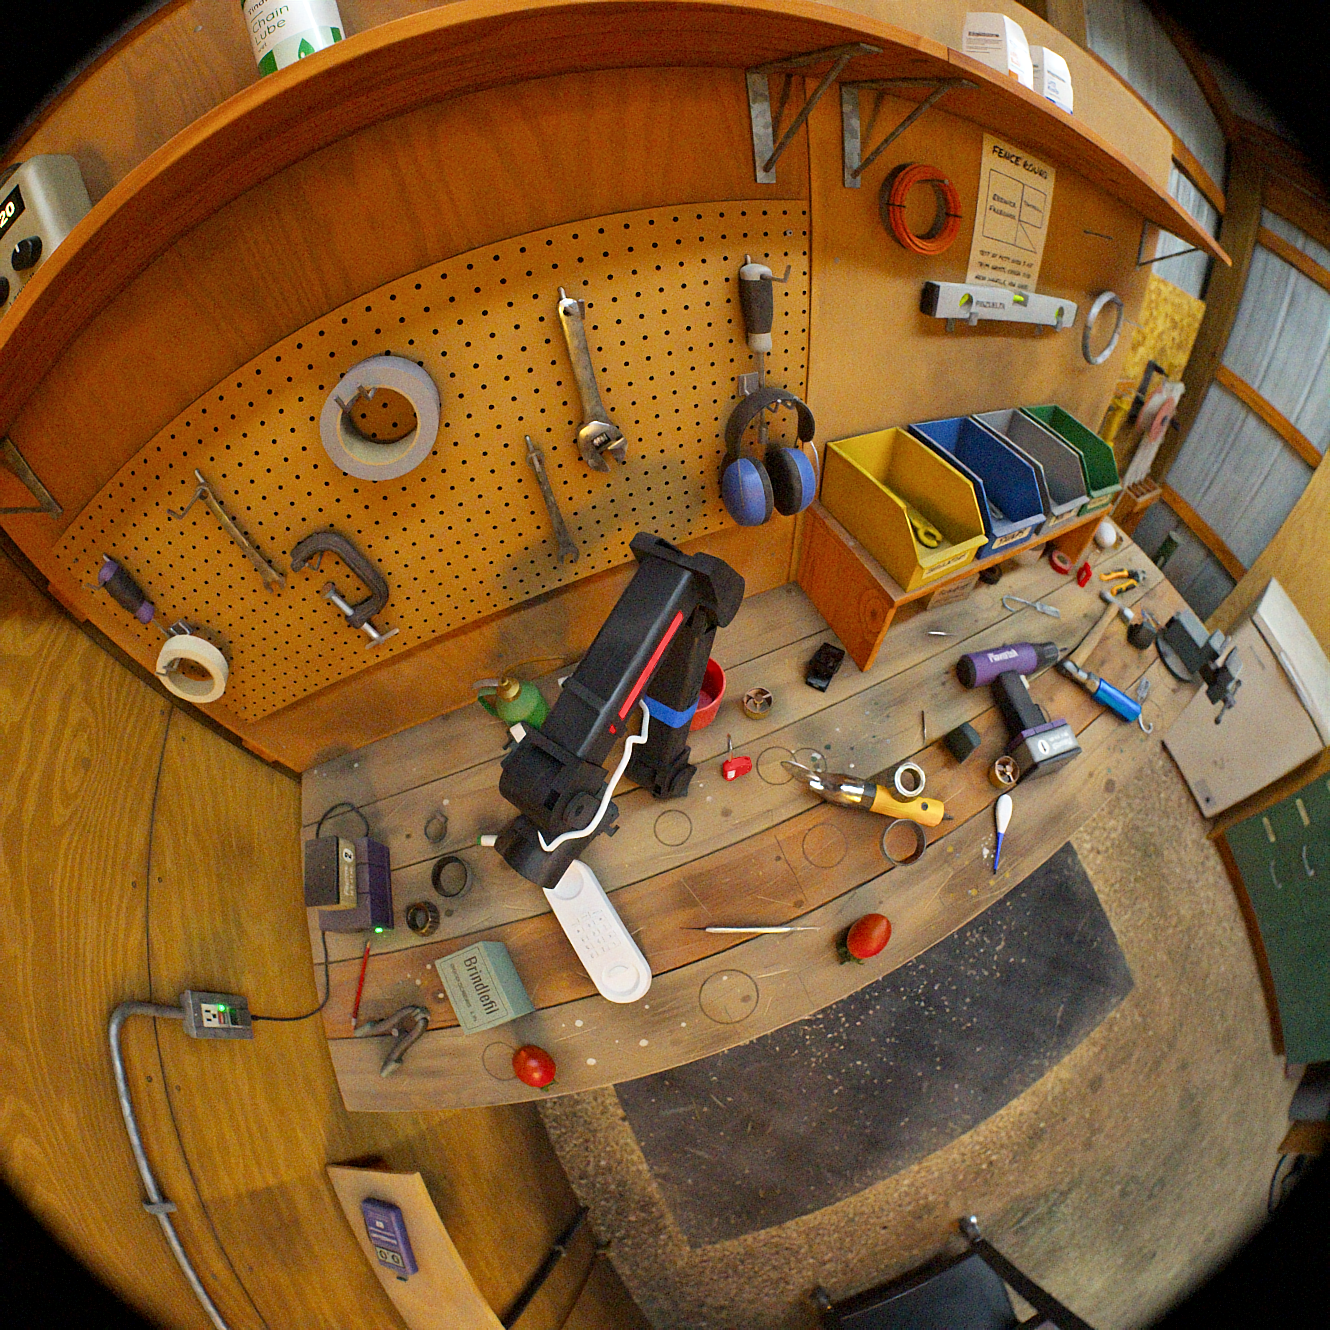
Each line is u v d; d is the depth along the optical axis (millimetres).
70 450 210
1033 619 783
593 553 652
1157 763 1279
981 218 363
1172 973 796
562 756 372
